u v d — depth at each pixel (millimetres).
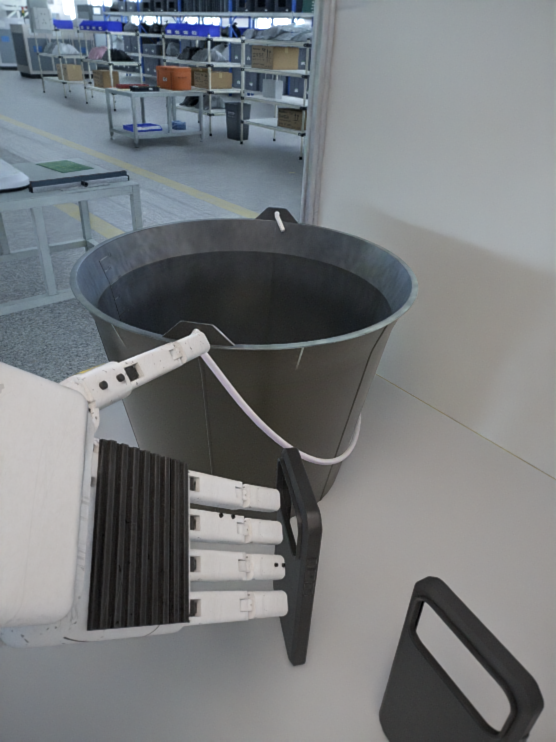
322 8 665
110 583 207
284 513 403
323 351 408
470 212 614
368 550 531
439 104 604
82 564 157
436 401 737
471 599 488
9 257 3025
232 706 402
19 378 146
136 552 224
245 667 427
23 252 3062
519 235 577
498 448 675
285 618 431
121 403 722
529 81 523
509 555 533
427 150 633
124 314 583
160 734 384
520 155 551
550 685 425
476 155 588
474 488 612
